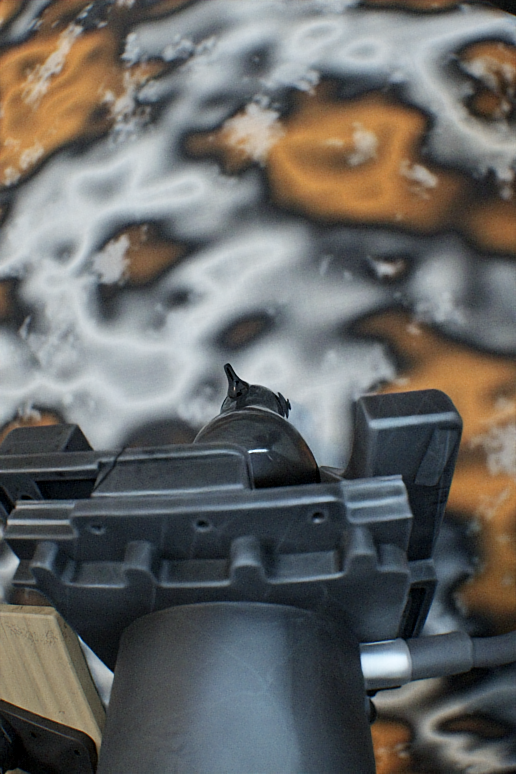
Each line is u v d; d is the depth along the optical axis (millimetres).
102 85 251
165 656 74
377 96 212
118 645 95
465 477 209
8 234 272
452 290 208
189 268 241
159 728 63
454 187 205
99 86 252
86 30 254
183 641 76
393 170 212
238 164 232
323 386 225
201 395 241
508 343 202
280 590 78
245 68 228
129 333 251
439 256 209
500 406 204
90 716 255
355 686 77
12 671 271
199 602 81
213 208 236
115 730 67
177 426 246
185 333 242
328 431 226
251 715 63
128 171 248
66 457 89
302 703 66
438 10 200
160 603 82
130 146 247
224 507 74
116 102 249
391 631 89
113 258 252
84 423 261
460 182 204
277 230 228
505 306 202
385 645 91
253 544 77
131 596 81
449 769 212
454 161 204
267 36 224
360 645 92
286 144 225
